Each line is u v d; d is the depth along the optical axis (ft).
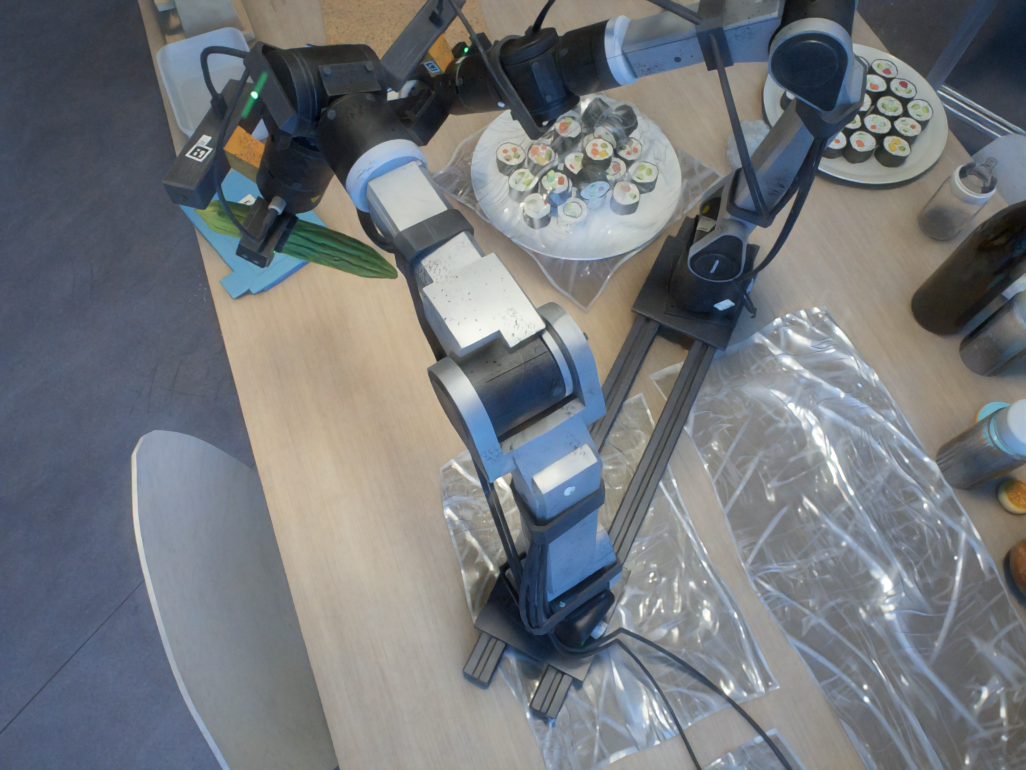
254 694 2.798
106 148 6.658
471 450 1.581
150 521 2.730
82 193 6.455
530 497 1.615
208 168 1.929
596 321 3.256
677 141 3.671
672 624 2.760
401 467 2.968
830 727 2.635
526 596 2.067
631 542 2.770
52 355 5.835
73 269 6.150
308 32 3.890
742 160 2.077
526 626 2.164
